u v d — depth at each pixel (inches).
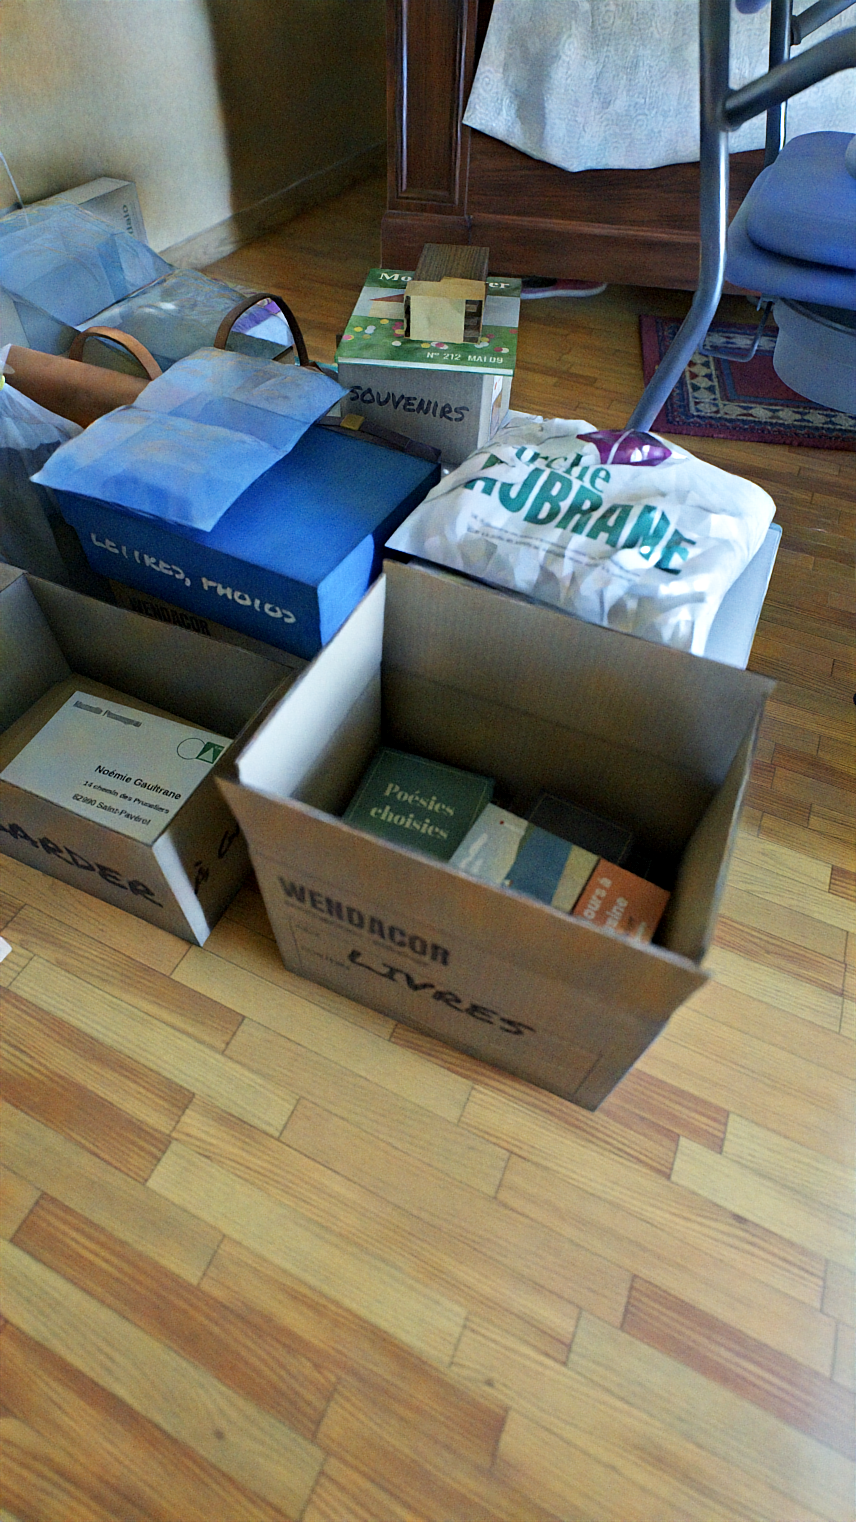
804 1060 28.10
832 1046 28.45
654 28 53.15
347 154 90.18
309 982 29.48
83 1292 23.15
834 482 53.28
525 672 24.82
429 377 35.08
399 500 30.47
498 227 63.32
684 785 25.38
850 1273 23.97
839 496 52.17
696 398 59.96
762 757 37.26
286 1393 21.79
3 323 44.17
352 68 85.44
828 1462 21.17
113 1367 22.06
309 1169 25.41
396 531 28.77
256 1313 22.94
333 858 19.81
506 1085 27.27
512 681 25.33
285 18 73.66
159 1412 21.46
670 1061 27.95
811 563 47.29
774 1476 20.96
